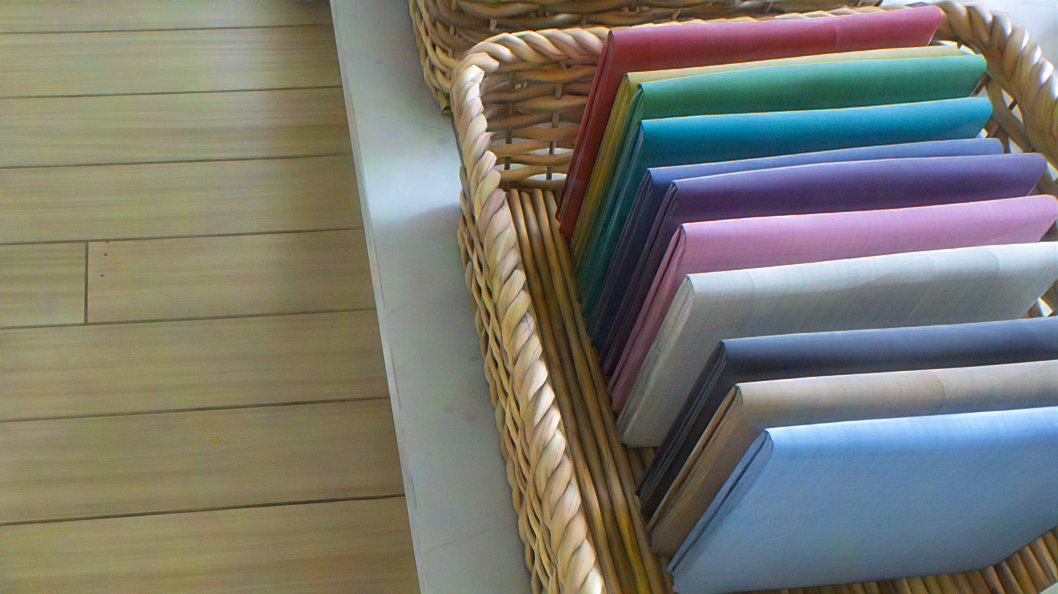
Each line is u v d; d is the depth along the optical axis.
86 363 0.716
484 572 0.439
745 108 0.417
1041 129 0.465
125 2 0.915
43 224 0.780
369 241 0.548
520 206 0.541
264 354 0.725
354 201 0.803
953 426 0.335
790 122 0.408
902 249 0.390
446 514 0.453
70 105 0.847
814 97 0.417
